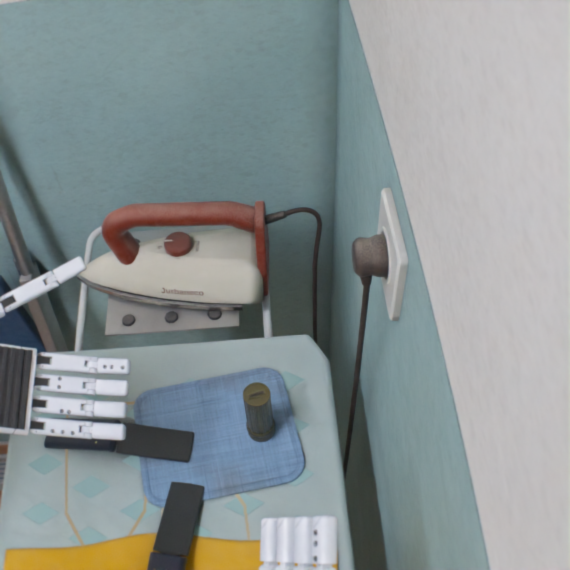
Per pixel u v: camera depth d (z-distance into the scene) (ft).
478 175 1.132
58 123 3.027
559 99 0.779
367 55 2.127
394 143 1.836
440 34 1.267
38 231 3.554
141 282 2.882
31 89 2.870
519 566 1.025
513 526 1.053
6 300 2.051
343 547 2.250
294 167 3.342
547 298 0.877
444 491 1.519
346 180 2.945
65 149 3.148
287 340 2.776
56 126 3.039
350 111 2.622
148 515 2.343
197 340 4.417
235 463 2.445
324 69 2.913
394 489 2.241
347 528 2.298
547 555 0.904
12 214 3.174
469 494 1.304
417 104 1.523
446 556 1.520
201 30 2.724
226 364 2.718
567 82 0.751
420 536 1.826
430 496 1.674
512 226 0.990
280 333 4.416
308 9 2.681
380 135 2.017
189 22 2.691
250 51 2.820
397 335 2.010
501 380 1.091
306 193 3.482
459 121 1.210
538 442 0.935
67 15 2.612
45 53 2.739
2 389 1.945
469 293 1.247
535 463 0.949
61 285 3.908
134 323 2.907
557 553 0.867
